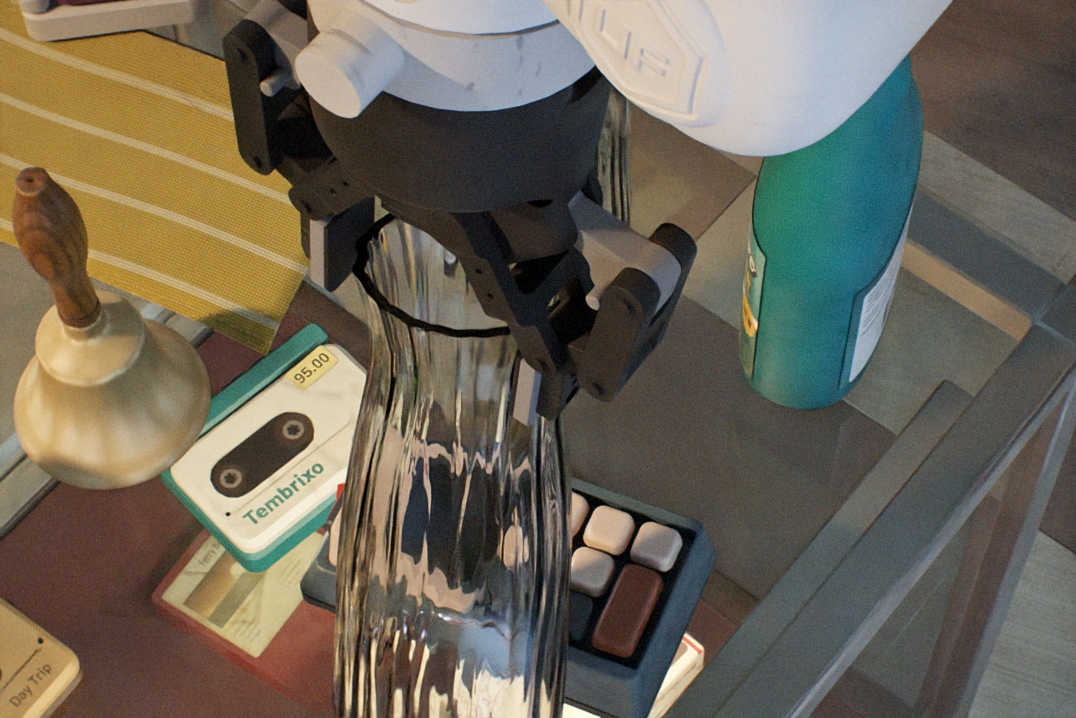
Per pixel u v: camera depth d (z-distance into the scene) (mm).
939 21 2249
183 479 1161
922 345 2049
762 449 1997
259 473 1159
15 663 1109
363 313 2083
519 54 493
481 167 530
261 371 1193
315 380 1188
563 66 506
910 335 2055
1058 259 2094
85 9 1014
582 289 616
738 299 2080
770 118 395
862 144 801
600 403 2026
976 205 2129
